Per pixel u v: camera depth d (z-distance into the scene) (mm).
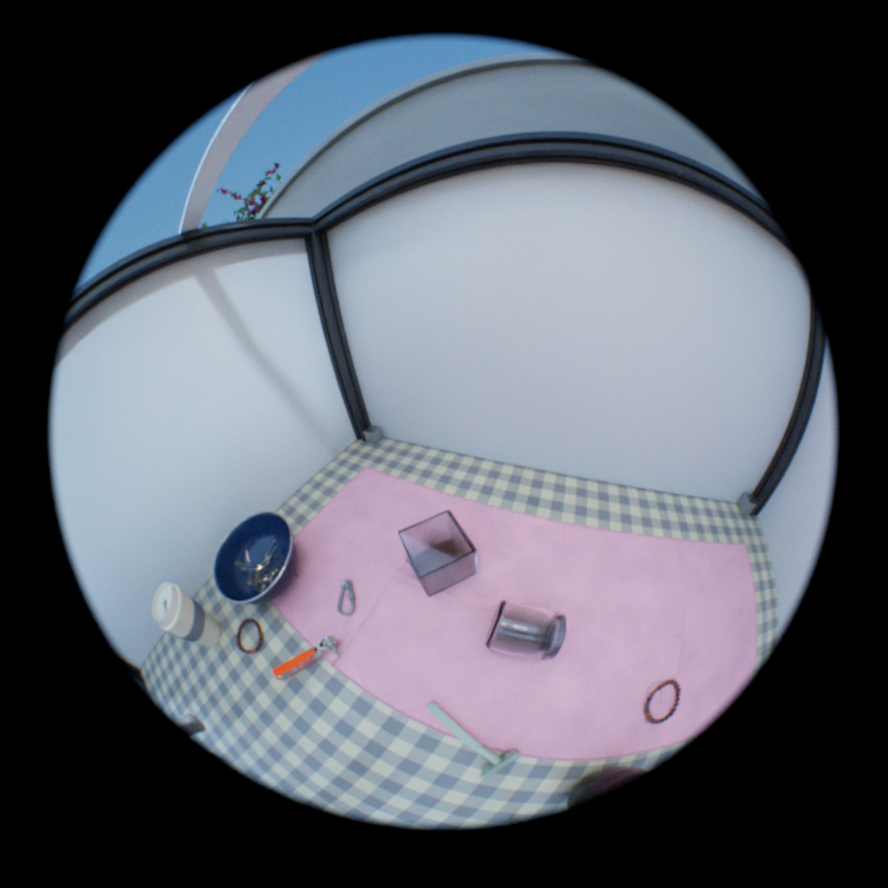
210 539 277
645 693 77
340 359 505
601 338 280
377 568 317
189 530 236
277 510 431
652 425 297
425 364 454
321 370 503
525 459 466
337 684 159
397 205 285
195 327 220
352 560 330
